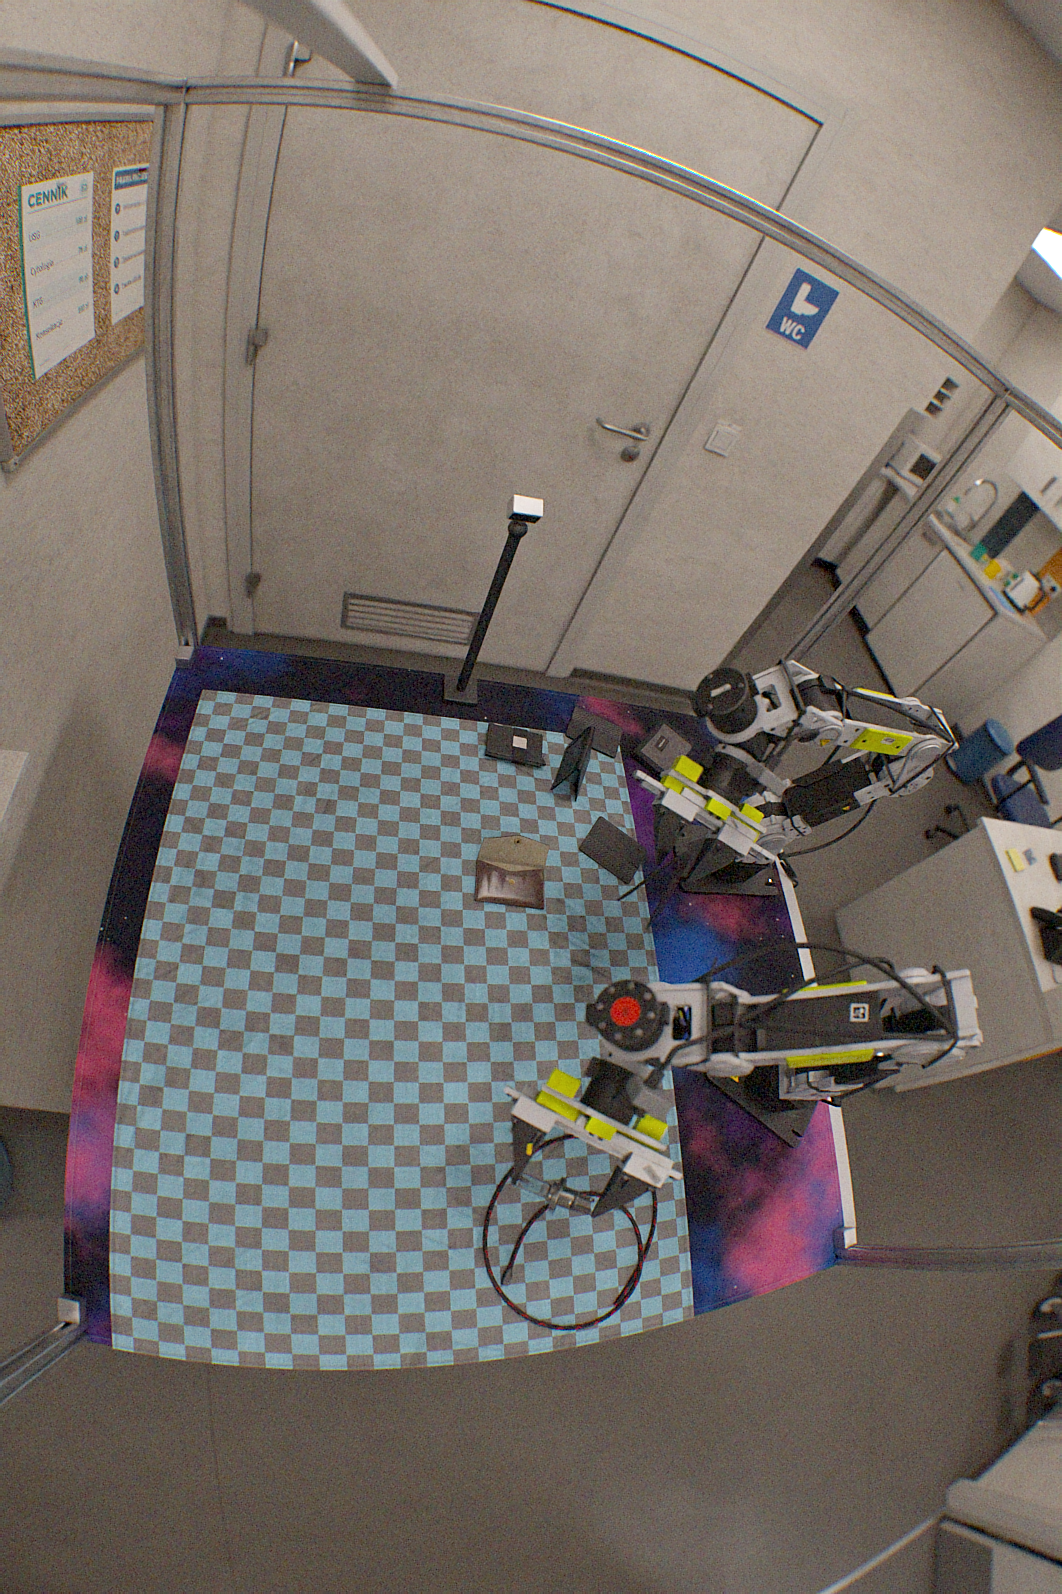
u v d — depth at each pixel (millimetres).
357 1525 713
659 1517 820
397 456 1493
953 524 2918
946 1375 1121
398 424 1408
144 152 516
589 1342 550
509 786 962
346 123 714
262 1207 559
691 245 981
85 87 152
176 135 289
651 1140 514
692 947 896
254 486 1526
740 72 570
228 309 1060
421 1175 628
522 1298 570
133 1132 558
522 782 973
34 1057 861
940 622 2711
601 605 1994
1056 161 492
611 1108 523
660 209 909
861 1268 1351
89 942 1159
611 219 941
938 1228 1463
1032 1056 1168
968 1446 924
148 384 528
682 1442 979
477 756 976
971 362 490
